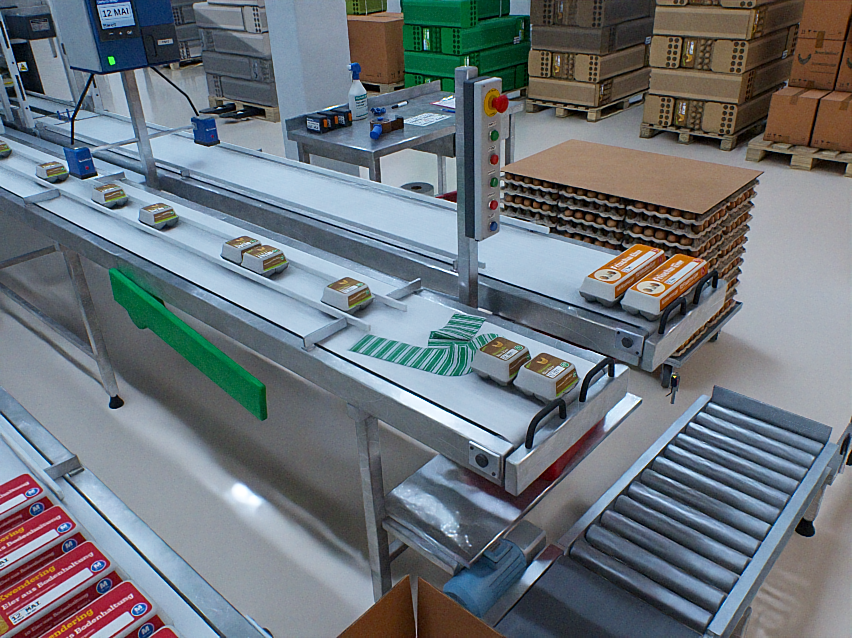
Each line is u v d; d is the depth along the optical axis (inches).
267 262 77.23
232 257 80.24
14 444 52.14
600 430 79.68
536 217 117.86
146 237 91.10
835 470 86.04
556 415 56.09
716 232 104.98
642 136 242.62
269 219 99.33
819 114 201.22
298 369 66.60
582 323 68.55
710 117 225.45
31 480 46.42
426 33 274.73
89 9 94.47
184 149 128.45
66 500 48.61
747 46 210.38
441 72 277.27
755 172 112.02
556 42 262.29
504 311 75.07
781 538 70.36
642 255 73.51
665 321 64.81
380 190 104.15
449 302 72.21
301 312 71.35
